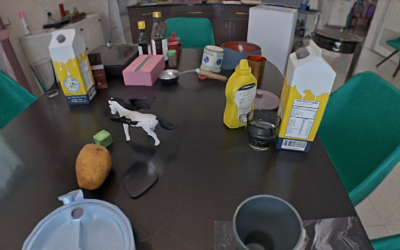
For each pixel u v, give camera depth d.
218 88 0.818
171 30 1.568
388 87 0.632
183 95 0.775
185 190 0.445
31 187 0.432
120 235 0.342
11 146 0.545
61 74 0.663
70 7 2.467
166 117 0.664
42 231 0.316
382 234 1.006
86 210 0.357
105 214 0.365
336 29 5.709
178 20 1.535
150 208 0.408
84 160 0.413
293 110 0.472
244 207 0.291
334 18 5.607
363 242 0.330
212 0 2.535
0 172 0.462
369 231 1.030
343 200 0.409
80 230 0.329
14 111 1.061
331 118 0.910
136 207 0.409
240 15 2.544
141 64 0.898
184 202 0.421
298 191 0.436
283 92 0.524
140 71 0.814
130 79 0.837
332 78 0.408
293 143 0.525
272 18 2.003
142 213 0.398
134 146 0.556
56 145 0.554
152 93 0.791
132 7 2.516
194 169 0.493
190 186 0.454
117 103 0.520
